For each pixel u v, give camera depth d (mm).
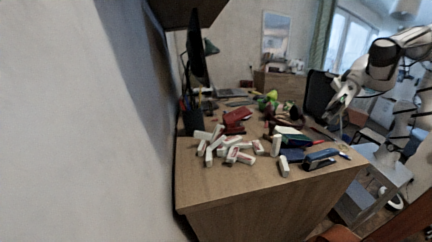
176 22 450
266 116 569
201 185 326
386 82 285
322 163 376
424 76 308
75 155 72
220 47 1678
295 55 1986
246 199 335
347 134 2302
